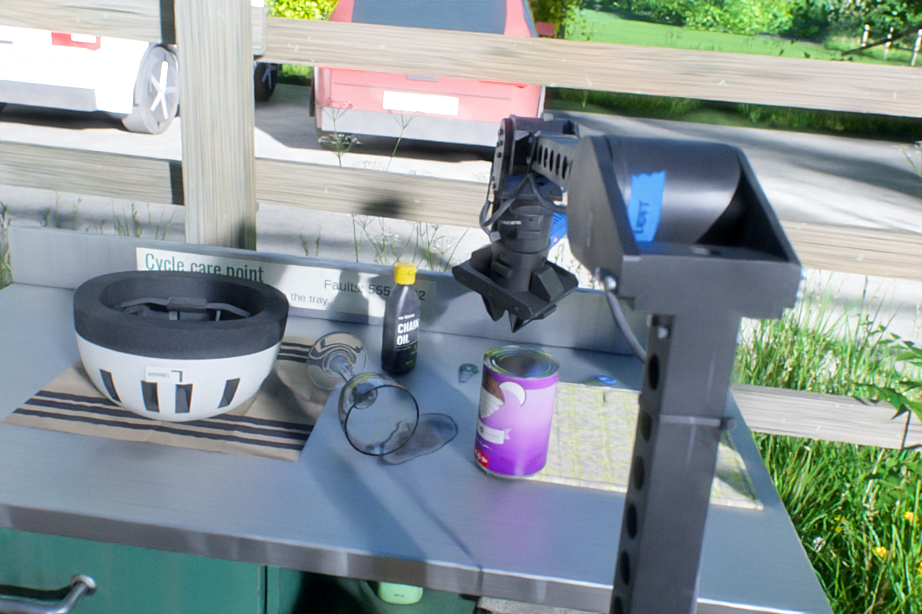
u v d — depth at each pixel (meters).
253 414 0.917
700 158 0.450
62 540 0.782
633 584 0.427
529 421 0.810
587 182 0.458
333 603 0.899
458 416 0.953
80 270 1.209
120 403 0.843
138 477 0.790
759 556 0.751
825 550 2.009
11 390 0.928
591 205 0.446
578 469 0.858
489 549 0.730
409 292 1.017
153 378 0.792
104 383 0.828
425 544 0.729
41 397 0.917
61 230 1.201
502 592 0.711
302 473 0.818
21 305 1.153
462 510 0.781
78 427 0.863
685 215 0.443
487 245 0.959
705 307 0.390
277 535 0.725
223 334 0.800
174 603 0.790
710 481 0.414
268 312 0.889
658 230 0.446
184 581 0.781
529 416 0.808
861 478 2.020
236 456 0.838
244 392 0.864
